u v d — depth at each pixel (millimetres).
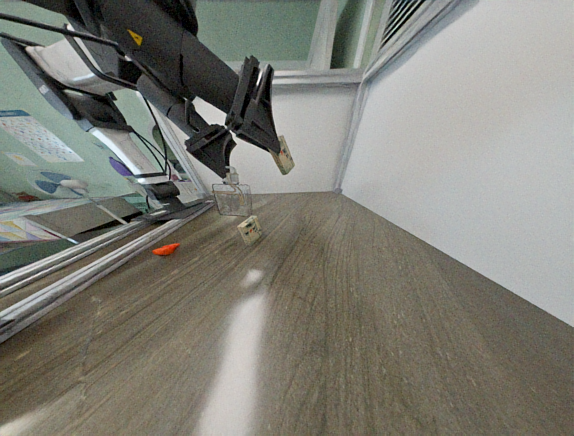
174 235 375
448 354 134
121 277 240
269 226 407
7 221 1106
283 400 112
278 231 376
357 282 215
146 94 196
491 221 207
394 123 373
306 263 257
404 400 110
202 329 161
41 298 182
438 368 125
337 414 105
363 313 172
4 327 157
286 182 764
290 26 987
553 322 156
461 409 105
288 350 141
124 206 1715
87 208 1389
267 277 230
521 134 176
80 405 113
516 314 165
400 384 117
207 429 101
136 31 108
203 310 182
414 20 272
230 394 115
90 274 227
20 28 932
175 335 156
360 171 554
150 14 105
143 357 139
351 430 98
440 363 128
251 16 948
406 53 326
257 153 644
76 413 109
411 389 115
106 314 181
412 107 320
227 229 398
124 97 1209
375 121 448
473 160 222
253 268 250
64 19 916
